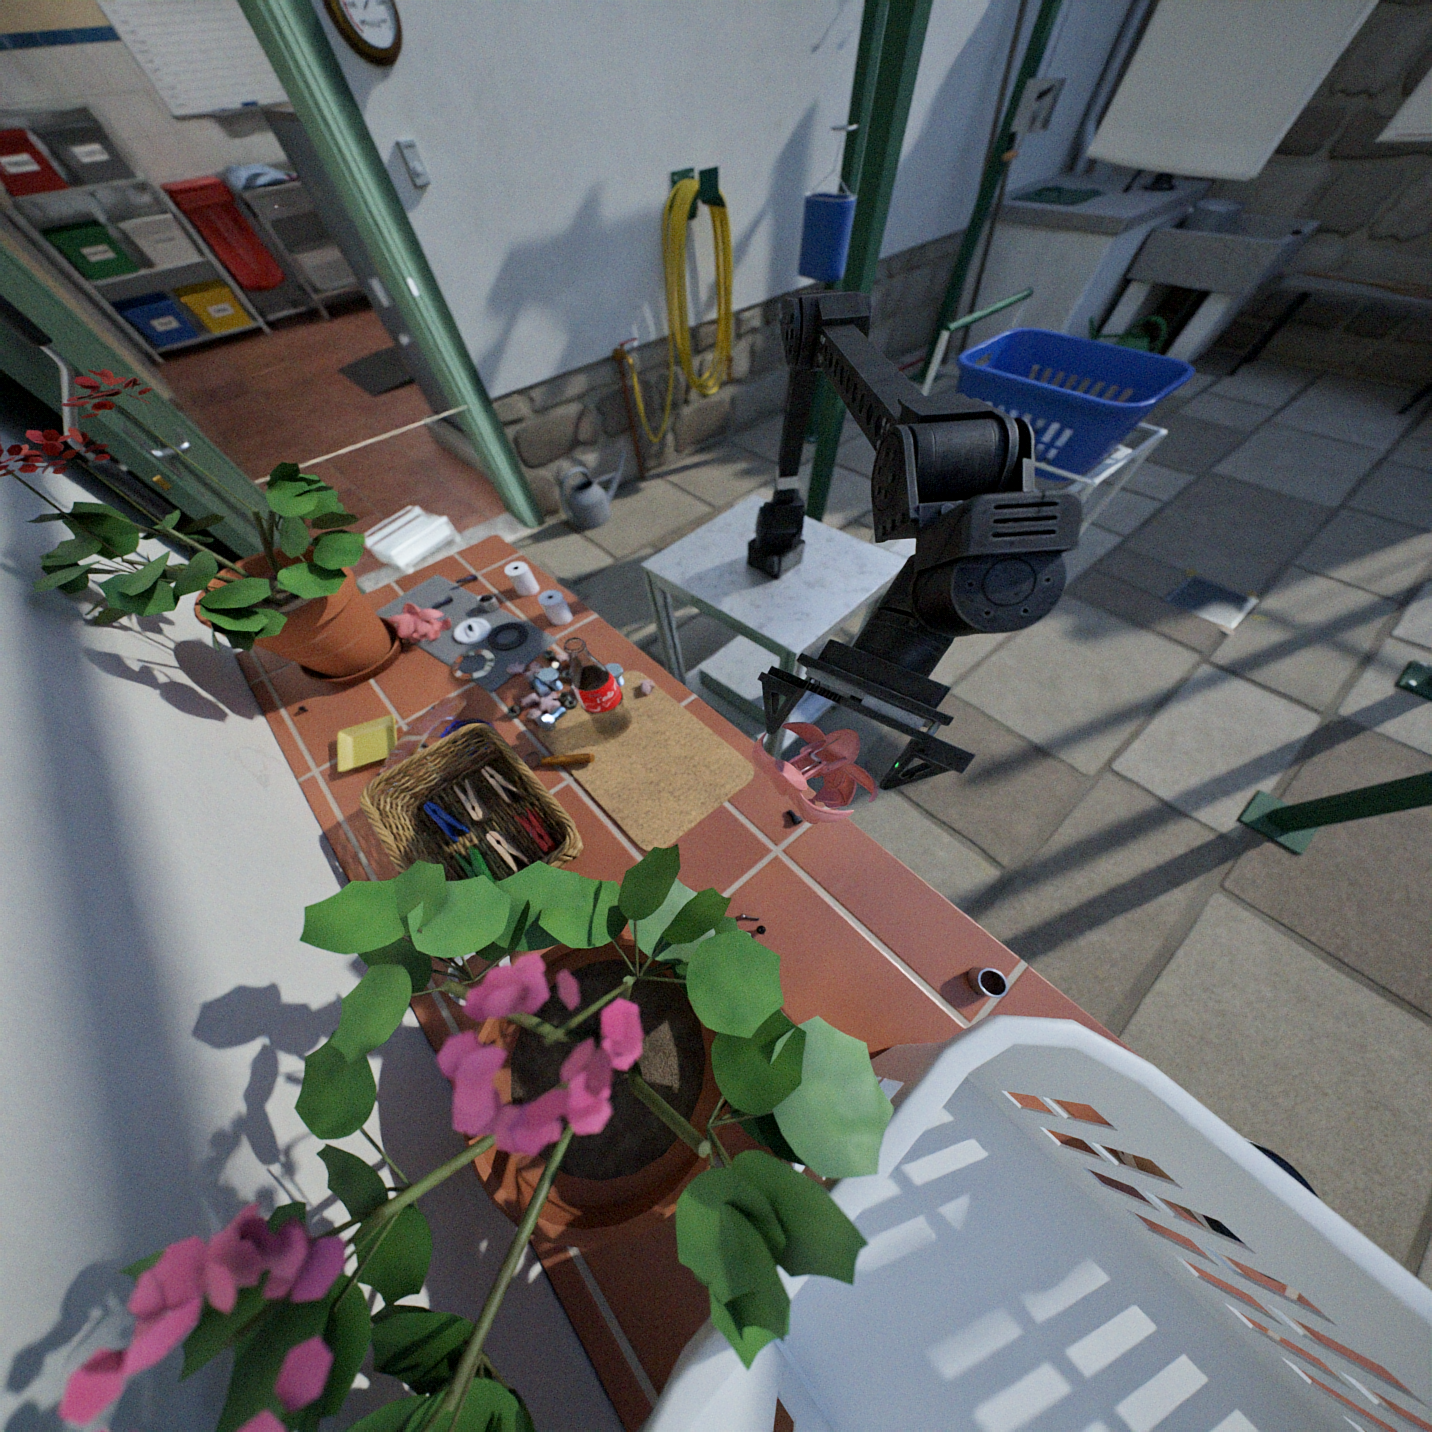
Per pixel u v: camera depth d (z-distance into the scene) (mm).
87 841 355
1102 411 1142
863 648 302
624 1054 169
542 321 1766
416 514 2272
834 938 524
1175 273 2621
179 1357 210
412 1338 234
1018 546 214
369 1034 249
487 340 1700
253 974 385
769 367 2591
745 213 1951
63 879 321
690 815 610
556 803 541
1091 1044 269
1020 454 268
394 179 1310
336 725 727
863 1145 238
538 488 2228
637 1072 312
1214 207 2588
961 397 293
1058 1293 371
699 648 1850
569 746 679
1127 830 1368
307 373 3663
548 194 1531
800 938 526
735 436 2754
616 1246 401
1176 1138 265
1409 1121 997
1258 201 2582
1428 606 1764
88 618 565
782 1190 205
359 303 4581
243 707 715
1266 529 2051
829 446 1578
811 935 527
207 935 378
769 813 609
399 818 595
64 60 3114
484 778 652
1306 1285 257
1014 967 499
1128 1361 351
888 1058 418
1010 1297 371
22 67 3050
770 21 1578
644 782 640
